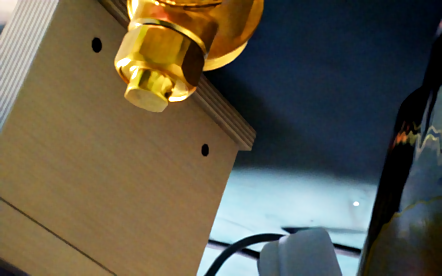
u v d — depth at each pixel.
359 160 0.510
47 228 0.392
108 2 0.414
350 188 0.549
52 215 0.394
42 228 0.389
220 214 0.663
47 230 0.392
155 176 0.450
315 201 0.584
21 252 0.380
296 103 0.472
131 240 0.437
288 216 0.624
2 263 0.380
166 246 0.459
